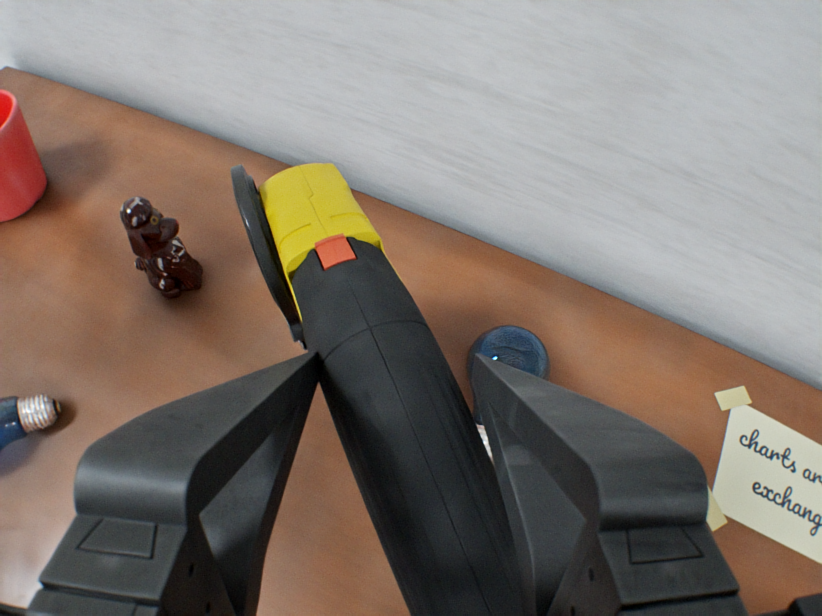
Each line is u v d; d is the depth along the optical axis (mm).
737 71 244
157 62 460
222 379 359
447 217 462
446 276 420
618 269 414
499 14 285
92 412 337
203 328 380
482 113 352
